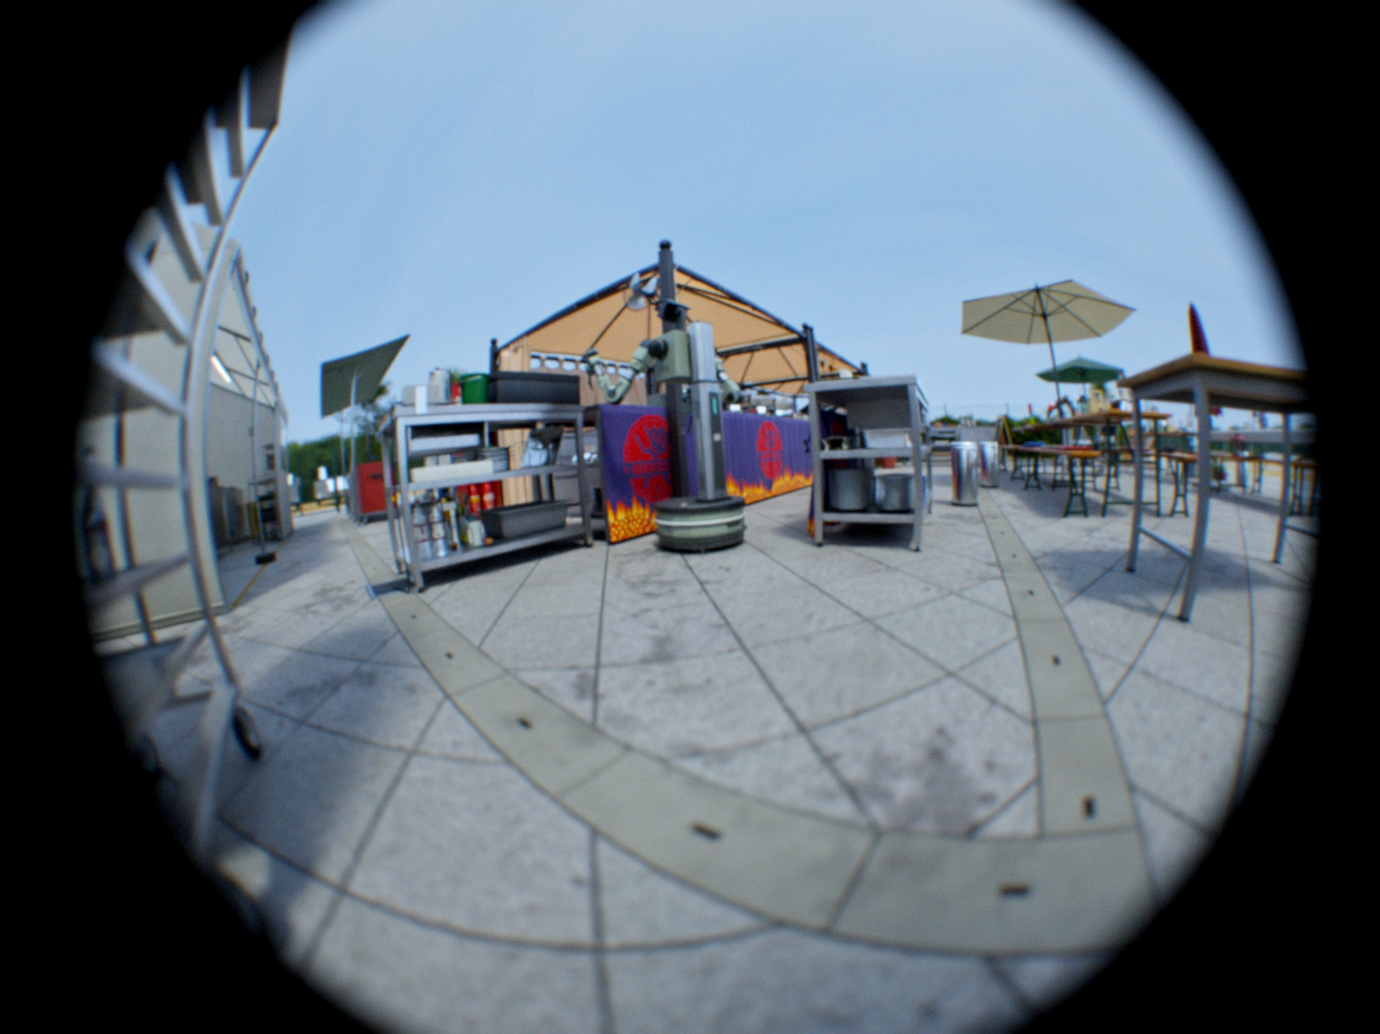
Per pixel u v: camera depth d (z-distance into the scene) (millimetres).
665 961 190
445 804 411
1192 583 376
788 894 289
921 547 1827
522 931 204
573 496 4749
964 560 1512
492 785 493
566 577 1837
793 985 139
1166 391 512
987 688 626
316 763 357
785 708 763
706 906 283
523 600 1512
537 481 2726
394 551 1843
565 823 433
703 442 2150
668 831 432
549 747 633
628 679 917
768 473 4203
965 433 7353
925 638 932
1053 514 2054
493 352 4425
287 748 344
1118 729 291
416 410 1518
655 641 1134
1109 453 1598
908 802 406
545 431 2428
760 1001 123
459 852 314
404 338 4349
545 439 2403
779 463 4415
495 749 603
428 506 3317
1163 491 2013
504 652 1042
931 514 2640
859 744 586
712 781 550
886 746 560
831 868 320
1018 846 219
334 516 6426
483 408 1832
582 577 1831
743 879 328
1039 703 498
